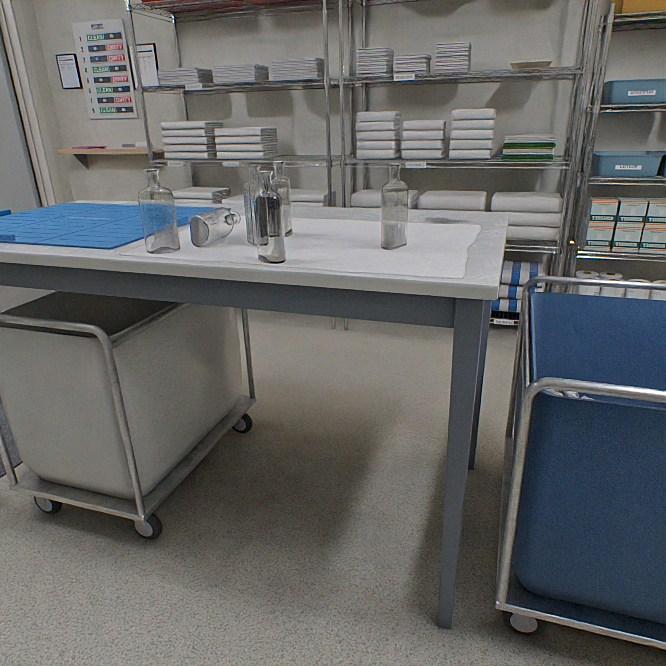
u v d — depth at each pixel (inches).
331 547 61.12
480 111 102.07
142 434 58.14
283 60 109.66
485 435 81.62
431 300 39.52
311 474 73.68
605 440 39.58
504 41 107.44
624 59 102.37
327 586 56.06
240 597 55.02
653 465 39.08
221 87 110.84
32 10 136.97
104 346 50.78
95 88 139.39
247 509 67.38
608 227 102.37
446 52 100.33
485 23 107.32
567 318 62.62
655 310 59.27
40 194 150.10
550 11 103.22
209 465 76.12
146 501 60.94
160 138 139.65
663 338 60.10
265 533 63.41
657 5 87.66
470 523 64.19
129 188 148.39
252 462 76.55
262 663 48.31
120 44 132.66
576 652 48.61
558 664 47.59
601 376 63.91
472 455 72.89
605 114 106.66
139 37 131.20
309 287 42.32
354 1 107.73
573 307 61.94
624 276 116.73
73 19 134.90
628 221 100.88
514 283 110.77
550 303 62.60
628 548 42.09
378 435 82.28
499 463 75.03
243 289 44.34
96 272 48.64
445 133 117.35
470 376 40.20
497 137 114.38
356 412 88.80
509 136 100.76
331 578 57.02
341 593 55.20
